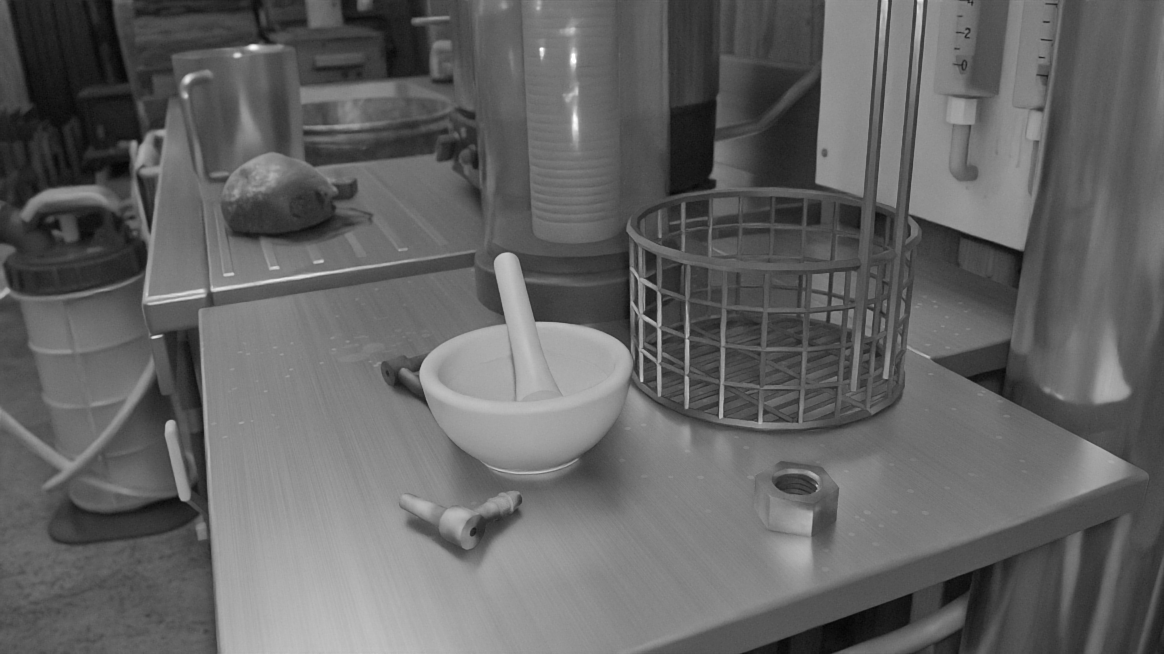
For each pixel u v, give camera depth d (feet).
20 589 5.795
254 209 2.626
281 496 1.325
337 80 7.254
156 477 6.475
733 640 1.065
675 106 2.784
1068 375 1.481
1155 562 1.525
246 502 1.312
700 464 1.379
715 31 2.878
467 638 1.031
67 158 19.527
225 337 1.921
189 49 8.571
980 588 1.771
